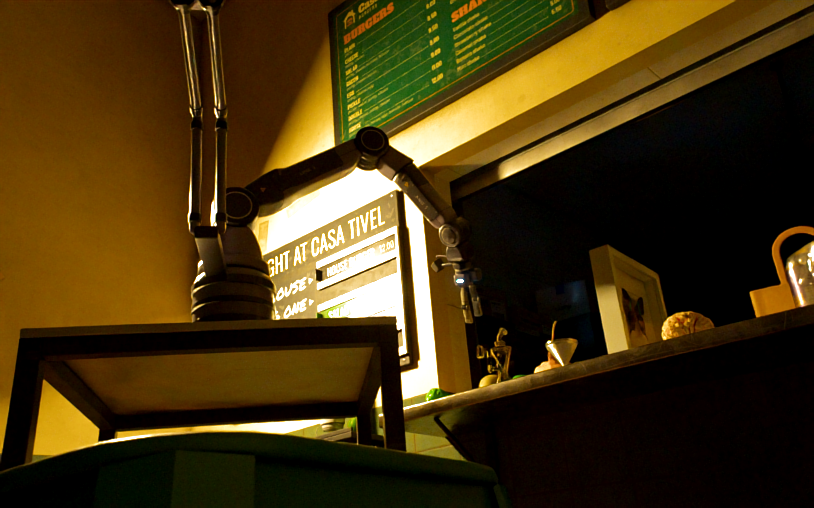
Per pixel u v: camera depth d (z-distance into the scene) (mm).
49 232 2730
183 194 3194
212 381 1573
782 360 1538
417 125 2464
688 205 5702
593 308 4490
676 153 5001
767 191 5591
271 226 2861
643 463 1717
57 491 350
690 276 7031
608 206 5621
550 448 1873
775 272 7071
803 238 6408
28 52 2904
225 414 1784
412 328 2264
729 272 7000
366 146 1803
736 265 6856
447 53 2406
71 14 3093
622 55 2013
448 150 2344
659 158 5041
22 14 2940
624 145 4858
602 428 1797
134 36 3280
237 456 331
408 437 2175
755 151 5060
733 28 1937
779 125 4798
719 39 1970
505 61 2236
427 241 2325
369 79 2634
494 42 2283
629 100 2179
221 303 1532
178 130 3285
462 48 2367
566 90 2106
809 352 1493
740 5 1865
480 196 4936
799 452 1532
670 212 5788
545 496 1853
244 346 1288
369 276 2415
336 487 376
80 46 3072
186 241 3130
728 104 4541
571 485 1816
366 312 2370
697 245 6393
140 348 1268
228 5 3464
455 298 2339
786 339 1407
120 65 3179
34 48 2927
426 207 1811
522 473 1907
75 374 1454
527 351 4244
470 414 1840
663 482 1681
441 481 446
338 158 1780
